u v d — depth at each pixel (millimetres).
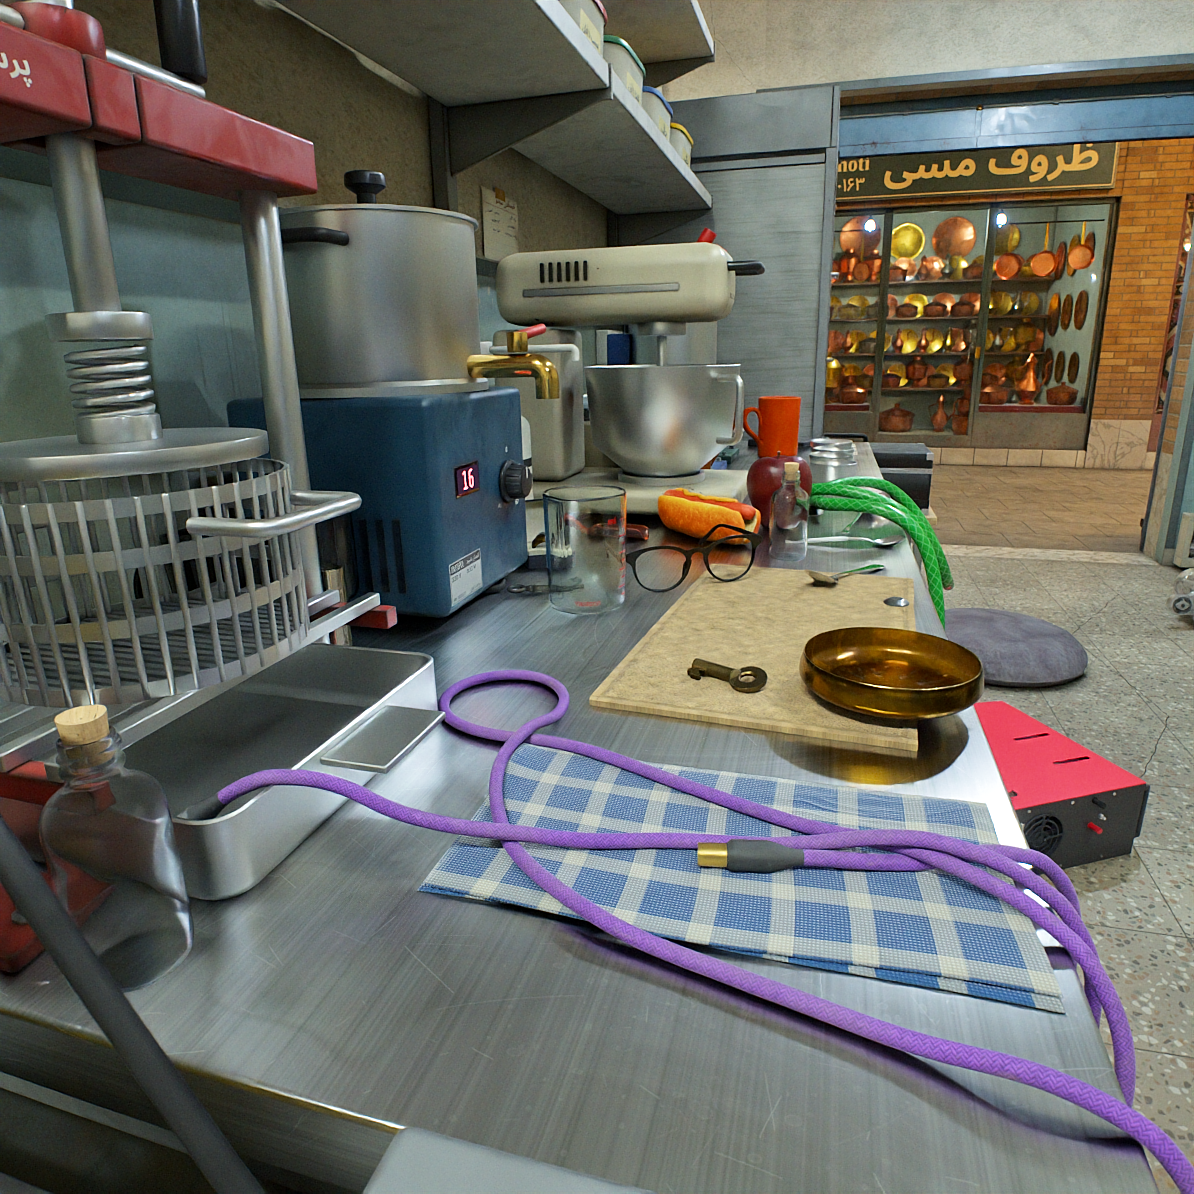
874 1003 261
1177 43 3314
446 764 423
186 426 679
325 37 820
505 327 1332
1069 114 3725
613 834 342
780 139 1791
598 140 1215
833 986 268
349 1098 230
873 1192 200
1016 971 268
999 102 3791
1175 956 1383
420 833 362
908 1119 219
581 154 1298
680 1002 263
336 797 374
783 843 333
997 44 3500
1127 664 2692
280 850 336
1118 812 1630
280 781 324
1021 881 303
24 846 337
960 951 279
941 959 275
